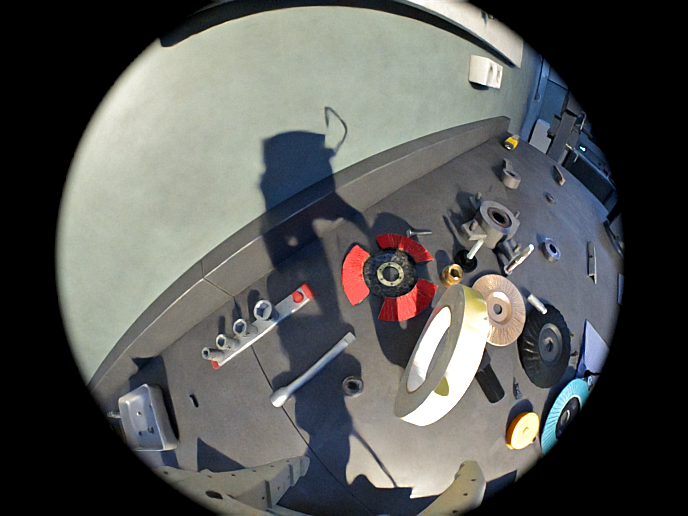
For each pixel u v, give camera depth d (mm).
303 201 237
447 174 335
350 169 263
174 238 172
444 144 305
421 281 214
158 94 66
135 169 94
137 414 118
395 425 137
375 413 149
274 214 233
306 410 160
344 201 264
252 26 66
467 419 120
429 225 269
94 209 72
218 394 173
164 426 114
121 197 96
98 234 87
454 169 343
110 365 127
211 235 208
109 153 61
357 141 245
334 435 140
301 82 142
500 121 391
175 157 121
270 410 162
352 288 223
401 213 291
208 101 105
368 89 186
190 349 213
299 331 214
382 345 190
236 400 169
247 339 210
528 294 175
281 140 184
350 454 124
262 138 169
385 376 171
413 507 62
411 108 244
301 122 181
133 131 70
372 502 78
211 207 185
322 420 152
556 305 149
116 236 109
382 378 170
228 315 239
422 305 198
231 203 200
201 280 197
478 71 199
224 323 233
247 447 131
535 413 85
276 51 101
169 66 53
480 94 293
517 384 117
